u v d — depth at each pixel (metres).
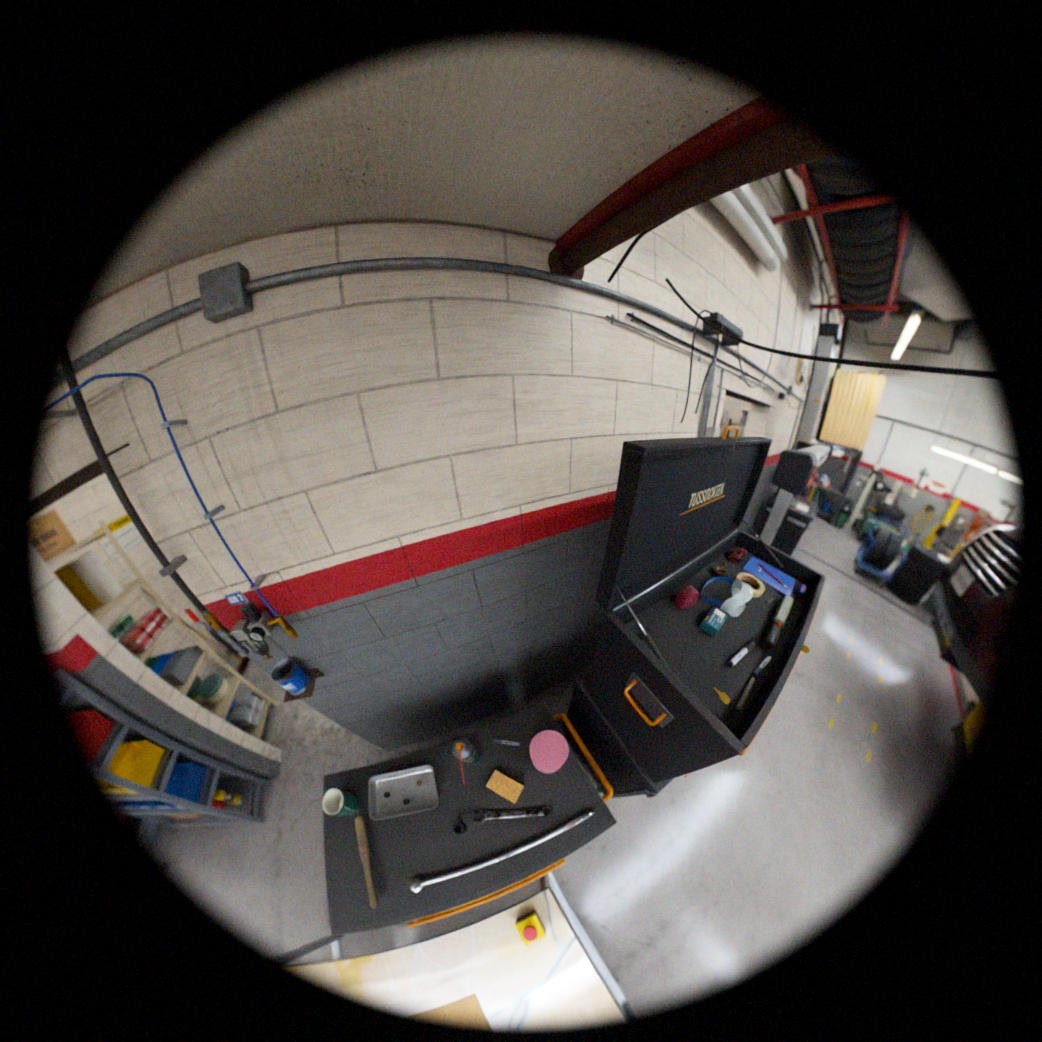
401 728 1.125
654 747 0.485
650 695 0.473
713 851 0.576
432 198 0.240
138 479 0.218
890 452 2.210
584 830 0.432
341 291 0.320
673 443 0.402
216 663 1.369
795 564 0.675
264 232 0.167
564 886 0.584
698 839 0.657
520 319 0.516
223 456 0.336
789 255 0.764
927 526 1.697
